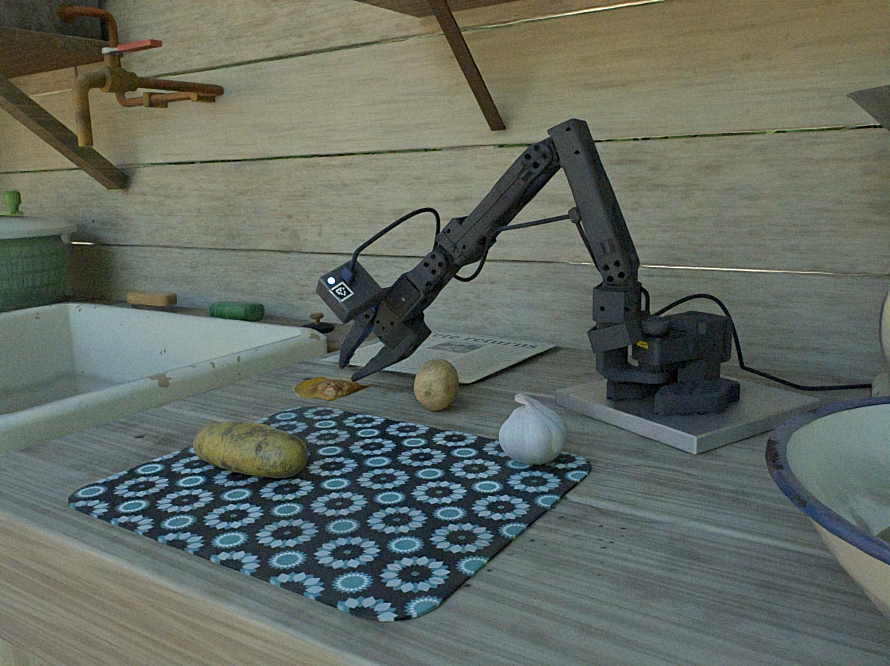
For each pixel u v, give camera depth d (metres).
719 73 0.795
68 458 0.613
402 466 0.568
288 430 0.657
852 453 0.404
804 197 0.774
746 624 0.363
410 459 0.581
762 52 0.769
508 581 0.408
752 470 0.546
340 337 1.047
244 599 0.398
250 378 0.844
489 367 0.833
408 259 1.063
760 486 0.518
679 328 0.653
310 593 0.397
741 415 0.620
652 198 0.859
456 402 0.731
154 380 0.759
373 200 1.079
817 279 0.780
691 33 0.803
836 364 0.785
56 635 0.513
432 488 0.526
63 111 1.451
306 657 0.363
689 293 0.855
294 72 1.114
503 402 0.727
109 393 0.718
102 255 1.464
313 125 1.113
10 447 0.638
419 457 0.585
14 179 1.590
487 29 0.932
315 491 0.527
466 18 0.947
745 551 0.432
